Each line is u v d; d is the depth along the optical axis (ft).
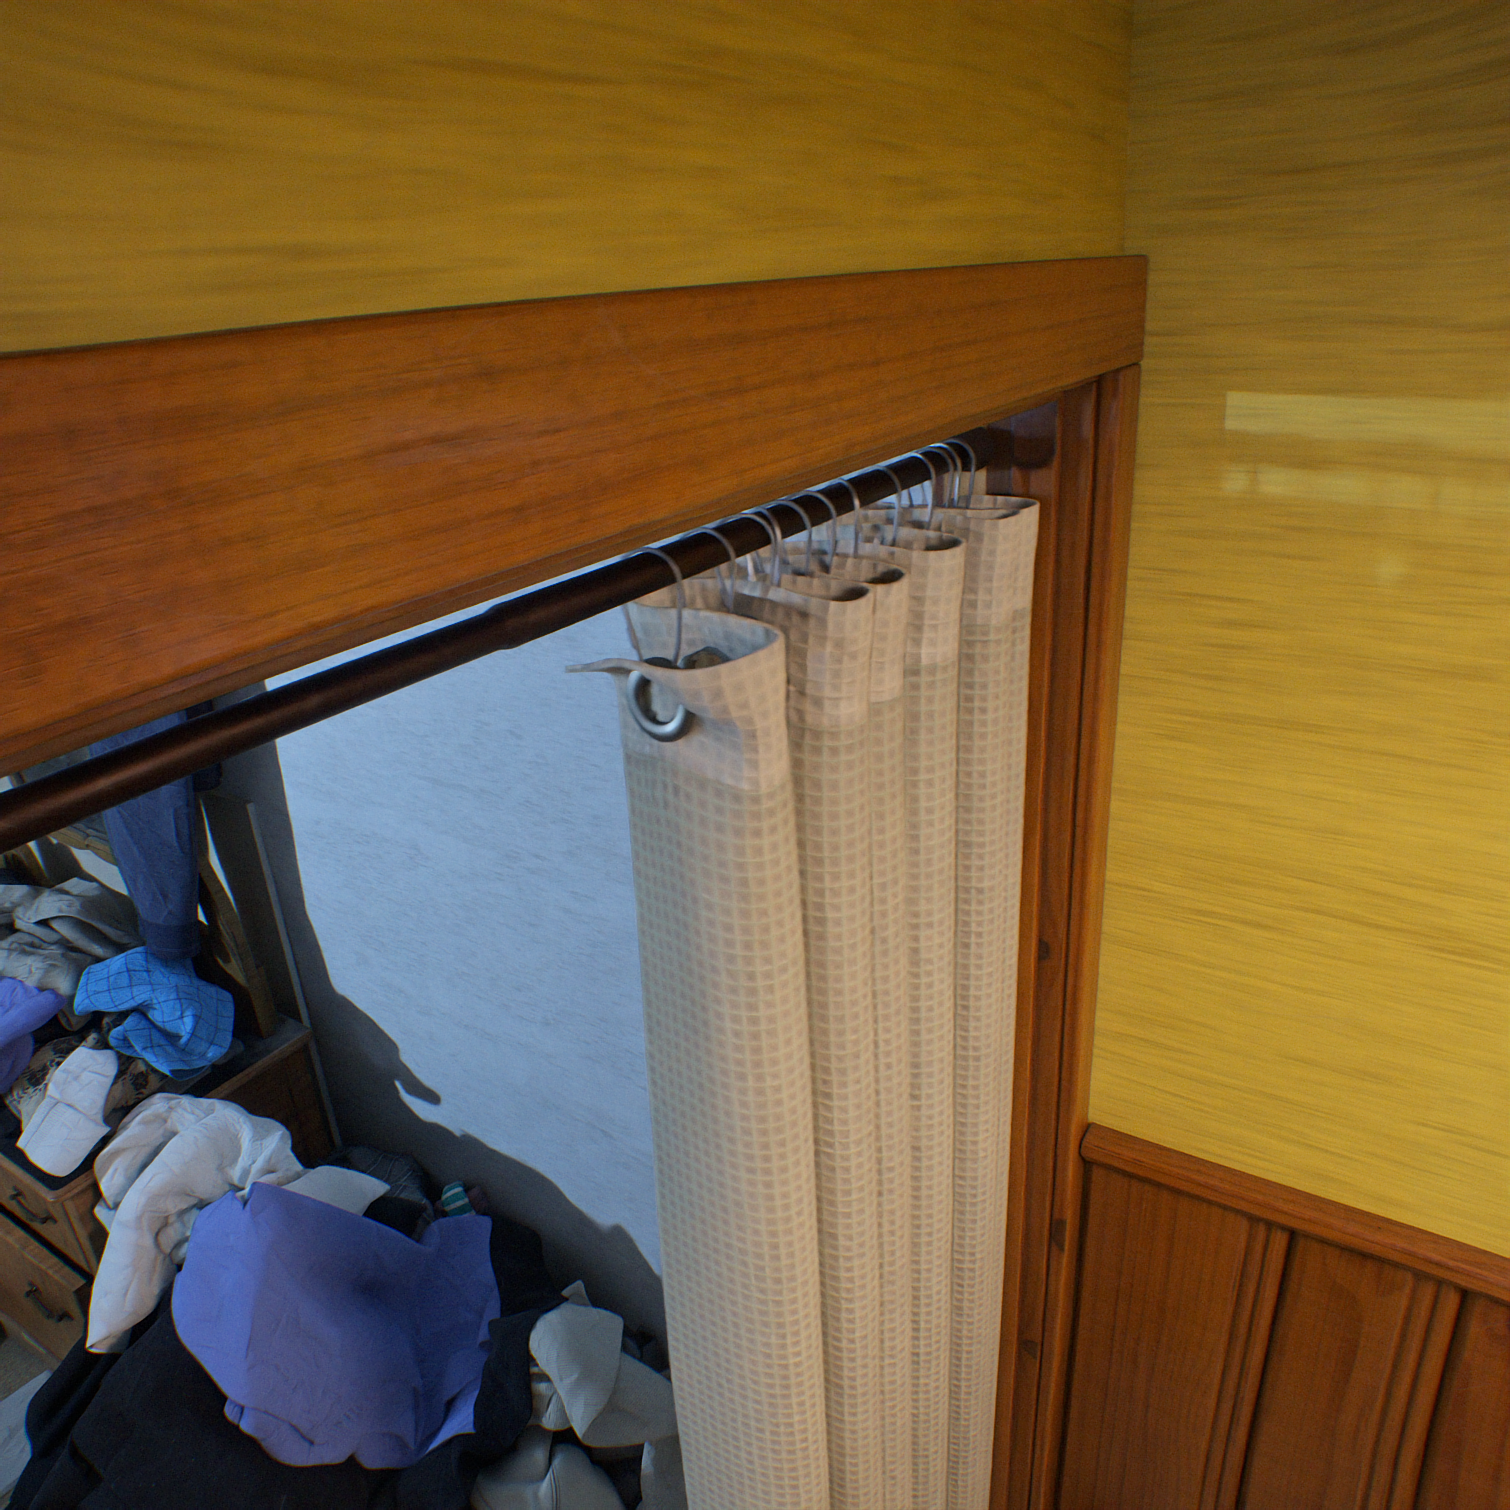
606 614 3.869
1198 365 2.510
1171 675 2.812
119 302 0.766
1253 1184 3.188
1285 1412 3.415
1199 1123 3.260
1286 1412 3.413
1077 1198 3.528
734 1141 2.104
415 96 0.932
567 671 1.841
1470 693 2.454
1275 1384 3.396
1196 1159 3.294
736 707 1.716
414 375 0.913
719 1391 2.442
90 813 1.071
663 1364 5.563
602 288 1.162
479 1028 5.311
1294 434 2.456
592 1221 5.410
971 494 2.603
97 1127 5.030
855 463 1.789
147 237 0.773
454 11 0.947
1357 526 2.456
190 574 0.785
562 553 1.178
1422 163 2.148
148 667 0.772
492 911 4.899
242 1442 4.434
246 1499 4.267
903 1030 2.415
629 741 1.936
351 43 0.874
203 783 5.452
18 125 0.703
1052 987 3.142
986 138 1.837
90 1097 5.111
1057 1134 3.366
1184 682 2.801
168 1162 4.924
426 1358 5.082
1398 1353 3.128
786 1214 2.169
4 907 6.086
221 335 0.775
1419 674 2.498
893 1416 2.844
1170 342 2.524
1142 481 2.674
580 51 1.074
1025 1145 3.369
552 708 4.199
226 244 0.822
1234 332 2.444
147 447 0.742
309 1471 4.507
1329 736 2.658
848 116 1.485
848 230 1.535
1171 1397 3.651
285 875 5.775
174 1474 4.309
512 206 1.043
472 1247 5.302
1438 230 2.173
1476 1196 2.875
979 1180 3.117
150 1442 4.380
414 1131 6.058
